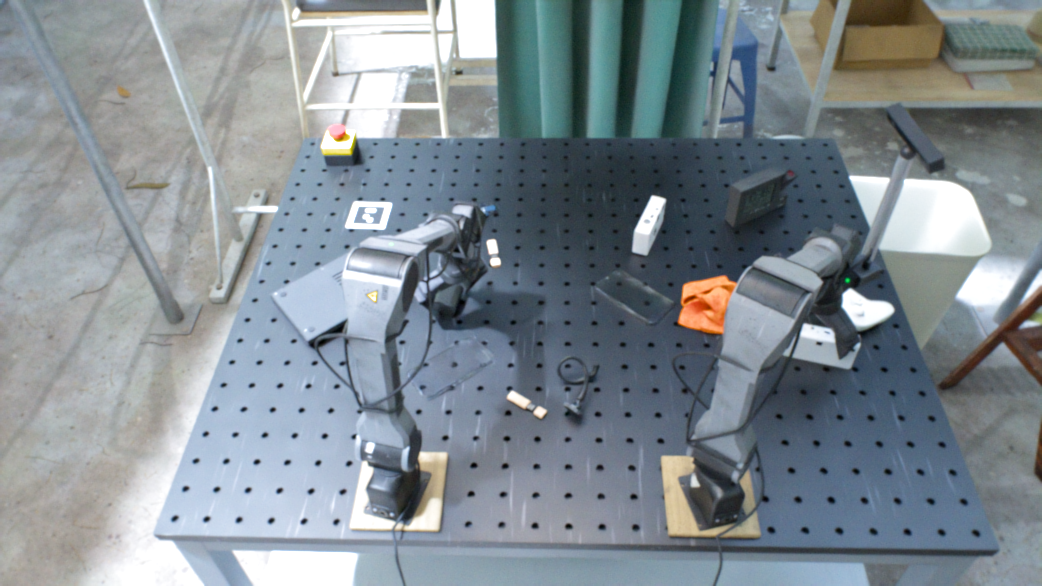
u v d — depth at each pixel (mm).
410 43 3719
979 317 2451
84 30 3883
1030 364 2046
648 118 2266
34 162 3128
